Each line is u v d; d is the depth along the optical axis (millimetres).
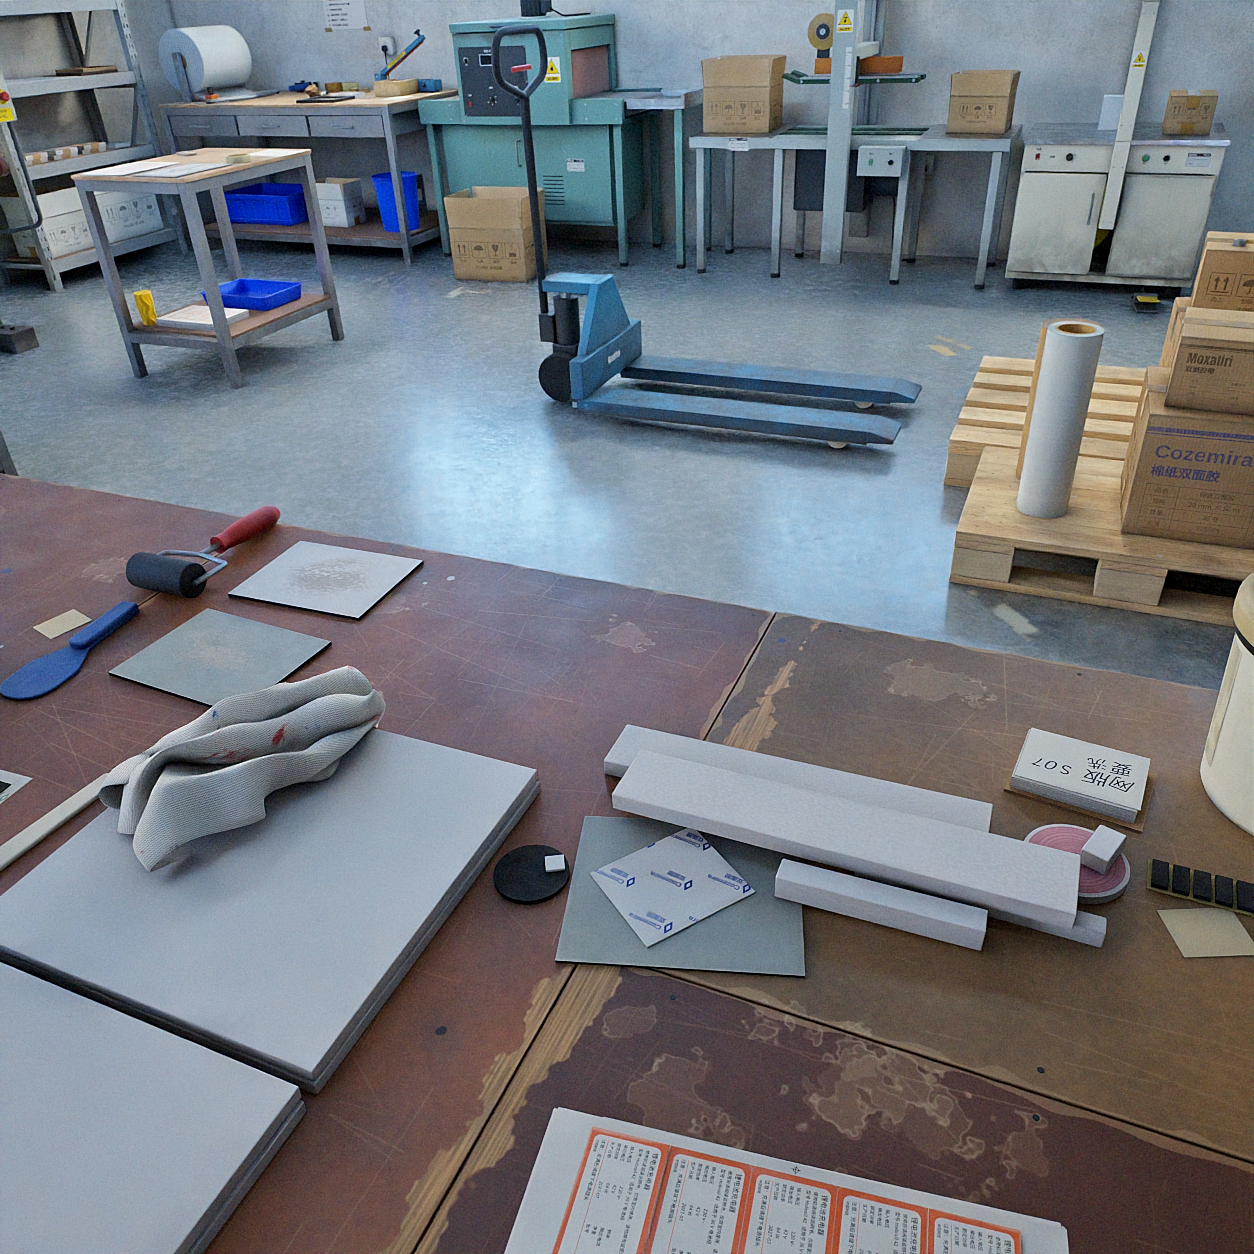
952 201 5264
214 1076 598
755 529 2835
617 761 831
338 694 850
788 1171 514
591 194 5422
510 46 5117
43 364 4461
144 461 3457
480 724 906
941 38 4923
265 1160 568
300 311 4308
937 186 5257
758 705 912
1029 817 778
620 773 834
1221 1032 616
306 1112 598
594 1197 506
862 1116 581
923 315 4508
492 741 885
